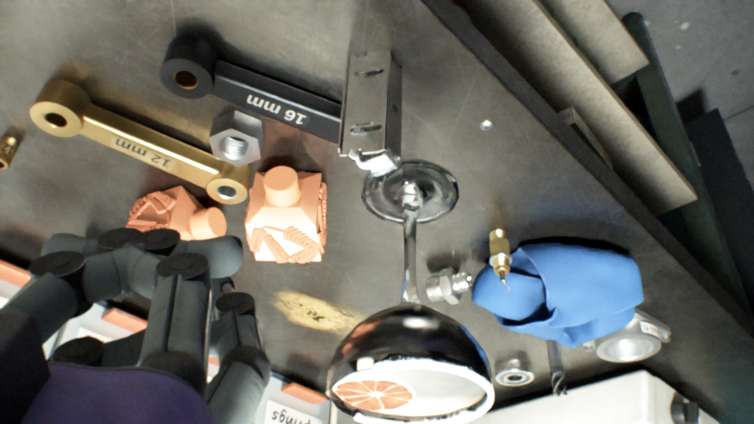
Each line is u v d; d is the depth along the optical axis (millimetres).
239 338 239
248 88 357
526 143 407
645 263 510
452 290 507
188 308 196
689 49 1331
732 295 868
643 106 1409
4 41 357
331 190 451
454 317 591
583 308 469
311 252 426
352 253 513
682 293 544
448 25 341
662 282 531
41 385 148
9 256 535
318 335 630
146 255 219
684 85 1407
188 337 183
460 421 383
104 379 155
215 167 415
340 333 625
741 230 1086
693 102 1445
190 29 347
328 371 693
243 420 208
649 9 1259
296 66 364
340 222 481
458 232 486
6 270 511
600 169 446
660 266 513
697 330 595
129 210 478
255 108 368
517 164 423
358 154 317
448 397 375
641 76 1166
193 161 409
